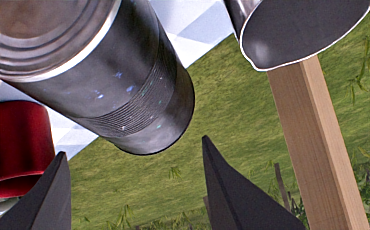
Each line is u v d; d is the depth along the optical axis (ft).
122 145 1.131
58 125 1.672
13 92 1.300
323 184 2.500
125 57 0.745
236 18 0.589
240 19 0.578
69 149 1.989
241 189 0.478
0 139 1.287
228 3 0.601
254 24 0.739
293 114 2.631
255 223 0.422
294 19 0.768
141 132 1.045
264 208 0.446
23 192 1.495
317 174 2.525
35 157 1.329
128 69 0.777
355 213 2.499
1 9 0.652
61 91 0.700
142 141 1.113
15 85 0.668
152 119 1.019
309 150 2.560
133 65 0.785
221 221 0.509
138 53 0.784
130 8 0.704
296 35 0.757
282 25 0.763
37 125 1.375
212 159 0.541
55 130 1.711
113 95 0.800
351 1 0.708
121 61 0.740
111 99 0.808
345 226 2.409
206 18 1.265
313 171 2.543
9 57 0.634
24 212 0.429
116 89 0.790
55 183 0.498
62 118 1.620
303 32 0.758
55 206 0.491
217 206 0.525
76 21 0.642
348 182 2.562
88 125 0.920
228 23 1.336
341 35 0.725
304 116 2.580
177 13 1.188
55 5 0.649
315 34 0.751
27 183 1.507
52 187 0.485
